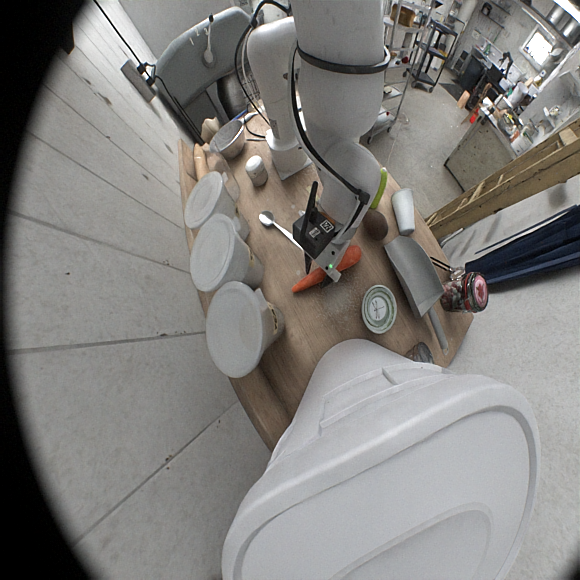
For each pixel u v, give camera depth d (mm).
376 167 139
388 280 327
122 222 94
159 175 197
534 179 205
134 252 109
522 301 200
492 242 470
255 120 422
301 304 318
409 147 1496
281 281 325
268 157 383
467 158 1131
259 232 343
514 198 298
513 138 621
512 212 417
